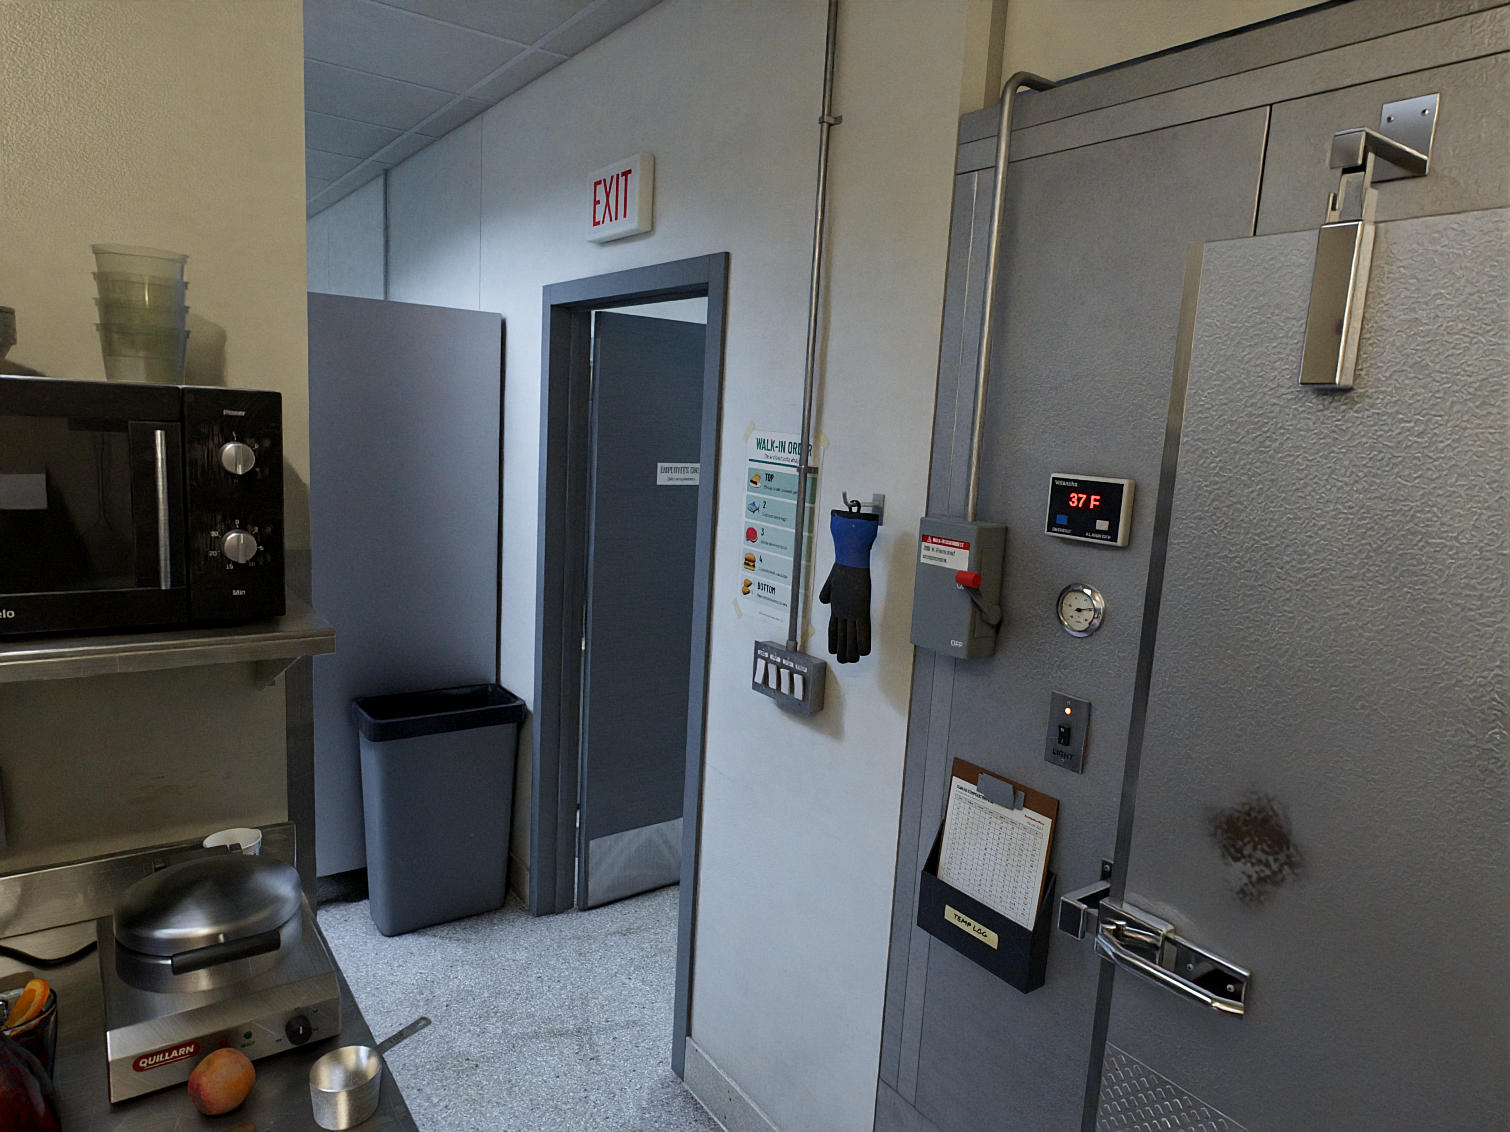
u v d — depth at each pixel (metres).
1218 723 1.252
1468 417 1.016
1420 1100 1.081
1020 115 1.577
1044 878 1.585
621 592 3.315
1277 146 1.251
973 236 1.668
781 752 2.184
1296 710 1.172
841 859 2.029
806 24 2.001
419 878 3.221
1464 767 1.033
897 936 1.902
